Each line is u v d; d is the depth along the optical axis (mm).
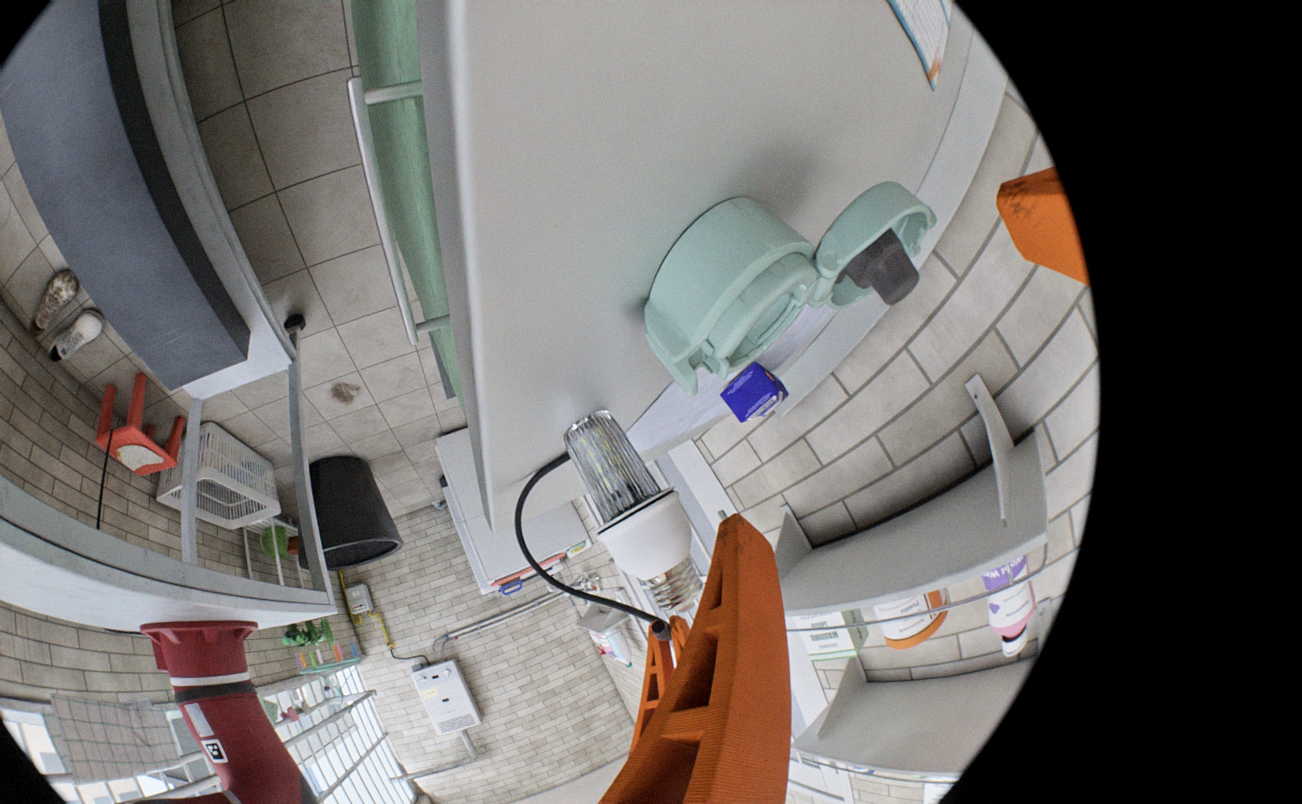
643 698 96
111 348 627
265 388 1108
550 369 125
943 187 100
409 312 223
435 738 1745
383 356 1261
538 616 2352
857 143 73
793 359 369
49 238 286
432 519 2799
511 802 1397
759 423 503
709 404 299
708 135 63
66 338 448
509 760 1645
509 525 351
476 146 52
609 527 148
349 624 2188
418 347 1303
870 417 290
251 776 169
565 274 88
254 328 687
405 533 2721
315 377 1187
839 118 61
